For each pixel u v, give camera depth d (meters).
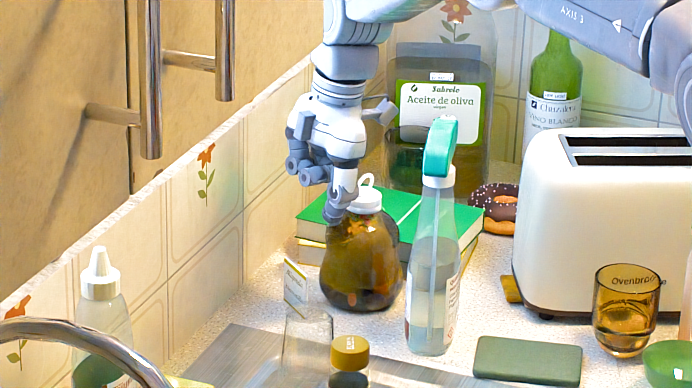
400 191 2.189
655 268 1.961
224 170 1.946
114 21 0.919
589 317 2.010
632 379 1.882
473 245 2.165
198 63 0.976
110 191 0.952
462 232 2.083
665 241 1.947
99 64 0.912
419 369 1.883
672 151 1.989
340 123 1.860
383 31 1.827
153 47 0.874
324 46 1.837
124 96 0.947
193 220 1.889
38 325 1.300
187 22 1.007
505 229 2.191
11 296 1.558
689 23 1.334
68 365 1.665
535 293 1.985
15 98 0.836
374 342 1.941
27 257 0.876
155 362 1.861
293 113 1.907
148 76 0.880
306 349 1.916
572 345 1.928
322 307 2.014
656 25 1.351
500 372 1.868
